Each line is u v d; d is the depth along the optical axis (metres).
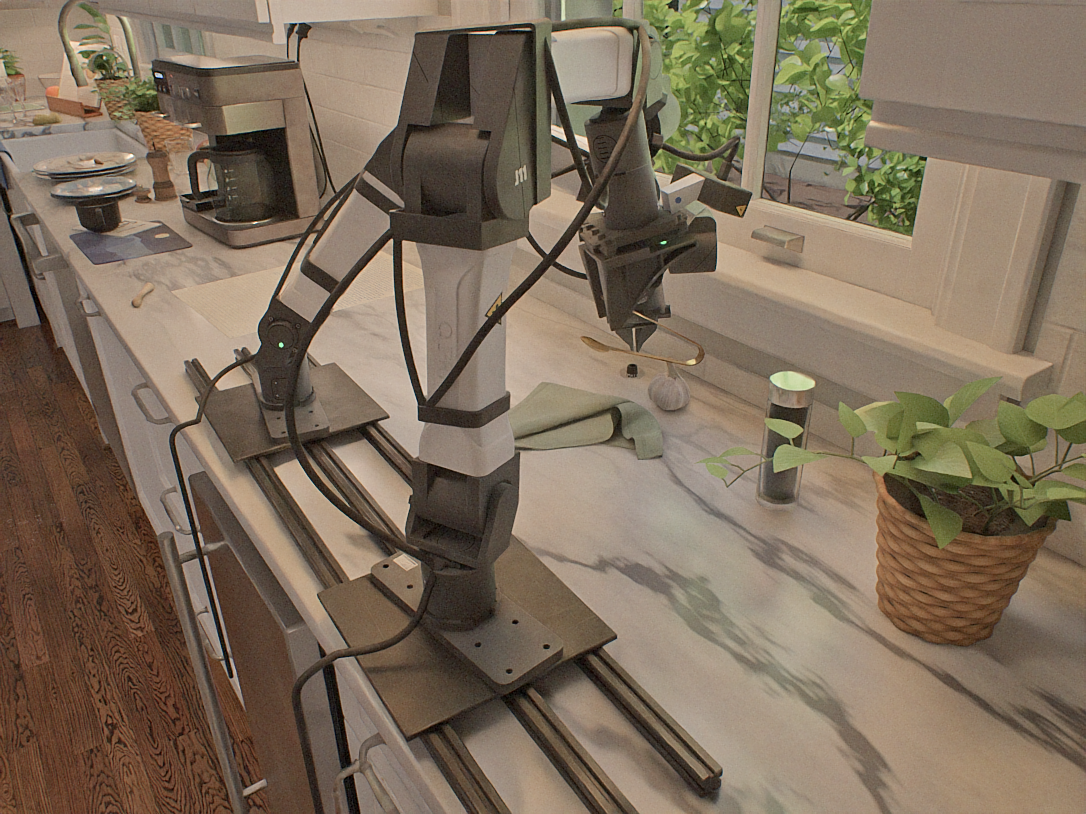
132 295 1.564
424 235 0.599
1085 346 0.771
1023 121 0.479
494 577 0.724
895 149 0.544
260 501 0.955
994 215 0.798
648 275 0.855
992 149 0.494
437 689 0.668
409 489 0.971
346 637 0.722
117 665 1.988
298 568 0.847
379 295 1.542
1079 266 0.756
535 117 0.582
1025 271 0.782
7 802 1.665
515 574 0.792
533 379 1.222
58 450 2.884
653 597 0.800
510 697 0.671
